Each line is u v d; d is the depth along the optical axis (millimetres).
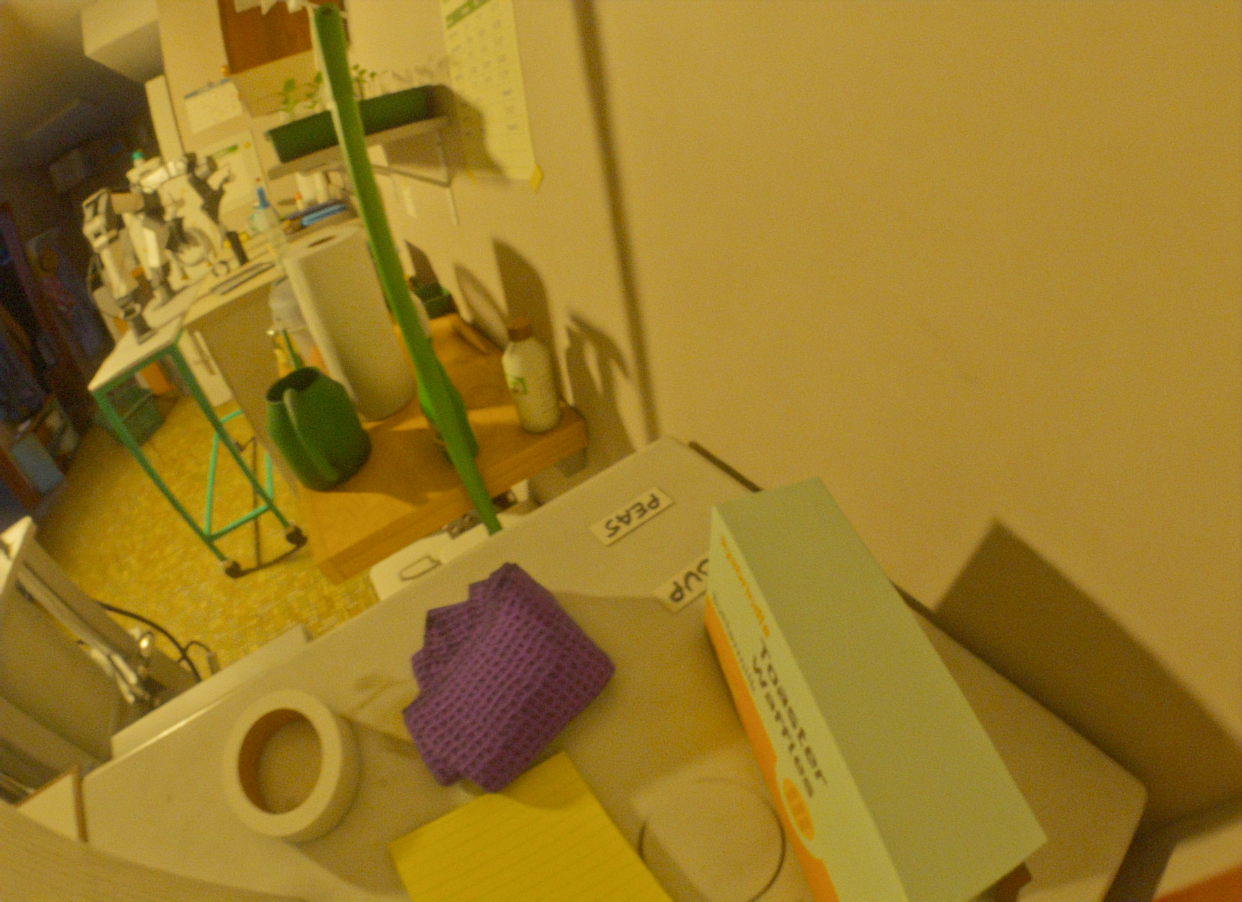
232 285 1034
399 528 547
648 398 515
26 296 1887
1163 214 116
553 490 995
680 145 309
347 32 805
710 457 474
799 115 230
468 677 265
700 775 248
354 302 577
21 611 348
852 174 227
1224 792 131
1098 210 139
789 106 232
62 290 2241
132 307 887
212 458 1516
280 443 518
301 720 263
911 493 299
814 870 182
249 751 227
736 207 302
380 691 285
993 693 261
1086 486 196
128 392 2117
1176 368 137
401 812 225
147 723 245
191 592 1264
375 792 233
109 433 1933
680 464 445
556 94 379
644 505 408
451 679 269
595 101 347
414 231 987
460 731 244
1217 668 142
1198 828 138
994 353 213
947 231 203
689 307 392
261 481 1698
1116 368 162
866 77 189
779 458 393
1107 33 93
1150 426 157
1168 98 89
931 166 192
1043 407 202
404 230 1064
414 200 884
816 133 229
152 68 1420
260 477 1717
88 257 2949
